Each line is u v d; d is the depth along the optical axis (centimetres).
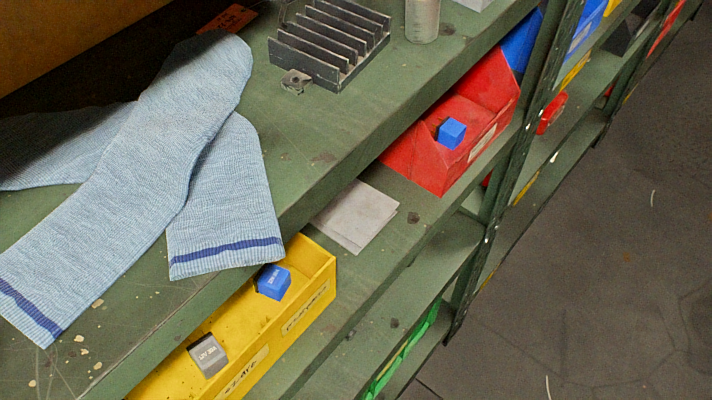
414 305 105.6
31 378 33.7
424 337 142.6
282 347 65.0
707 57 227.9
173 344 38.6
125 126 43.3
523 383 148.6
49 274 36.9
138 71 49.7
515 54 94.6
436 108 90.1
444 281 108.8
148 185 40.1
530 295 163.7
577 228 177.9
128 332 35.5
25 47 46.5
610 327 158.5
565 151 180.6
